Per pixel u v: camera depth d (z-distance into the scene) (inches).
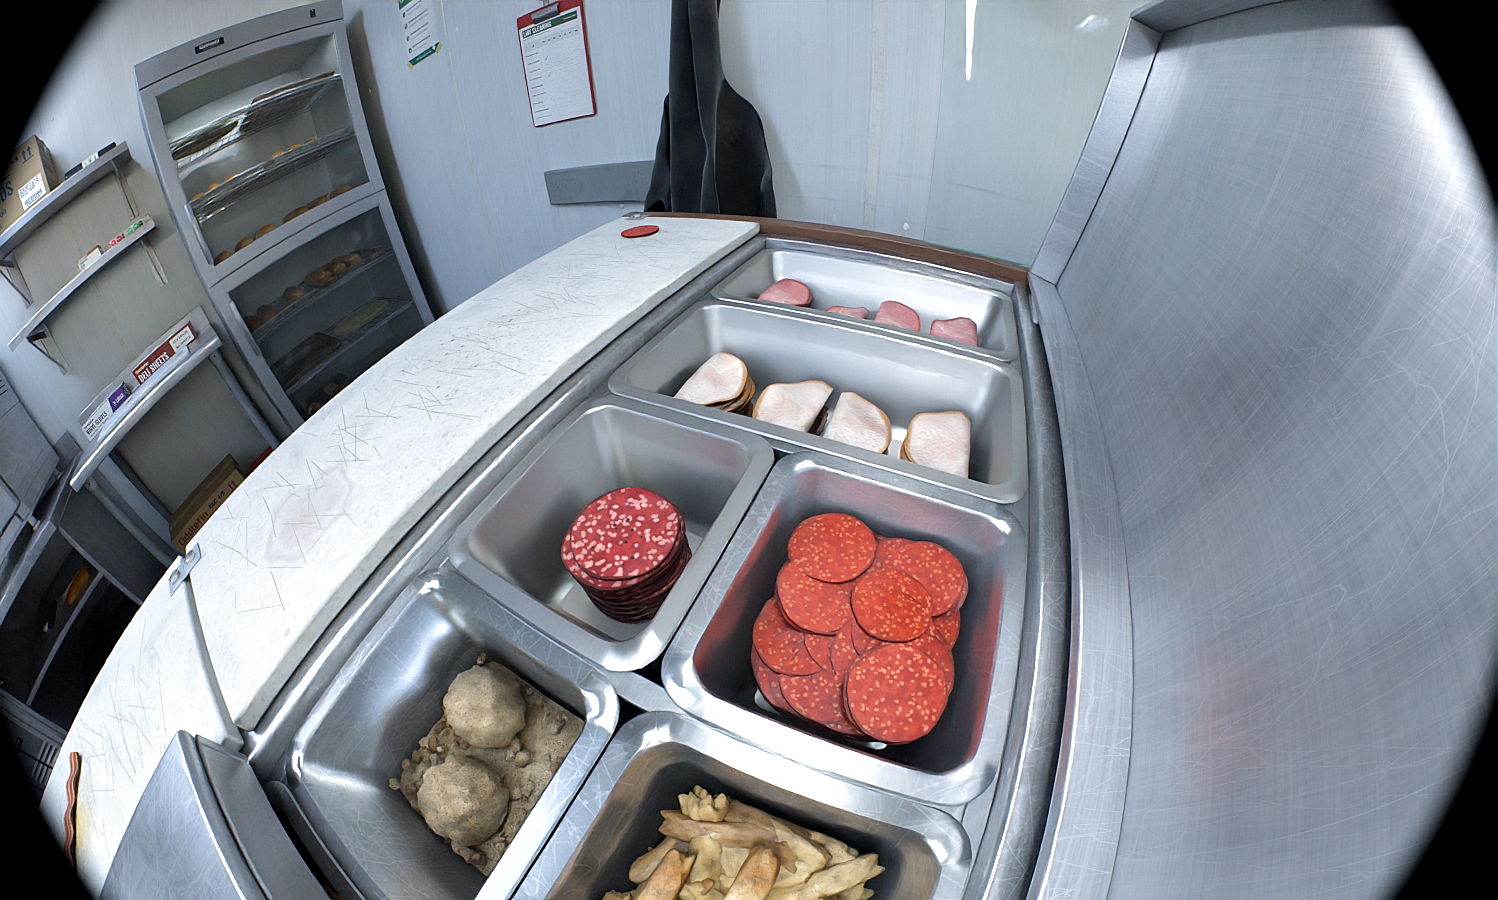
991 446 12.87
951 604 9.02
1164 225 8.27
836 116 26.41
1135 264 9.85
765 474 10.69
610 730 6.53
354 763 6.37
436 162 43.40
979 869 4.33
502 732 7.91
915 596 9.23
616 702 6.91
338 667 6.78
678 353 16.46
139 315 24.22
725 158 30.76
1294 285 3.56
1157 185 8.69
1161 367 7.77
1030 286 16.56
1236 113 4.49
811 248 21.40
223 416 43.04
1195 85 5.98
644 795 6.70
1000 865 4.10
